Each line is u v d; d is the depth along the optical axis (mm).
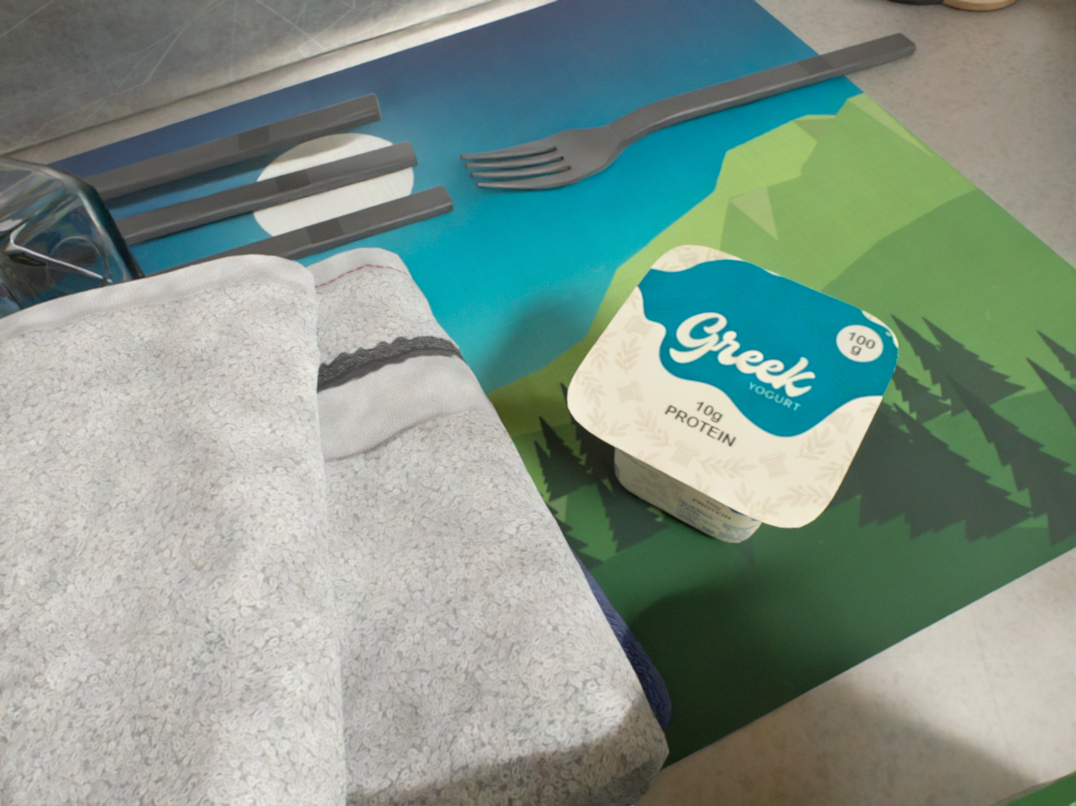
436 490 183
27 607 160
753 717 183
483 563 170
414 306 224
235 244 282
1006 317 242
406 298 225
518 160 289
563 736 143
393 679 162
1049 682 185
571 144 296
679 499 194
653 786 179
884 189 276
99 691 149
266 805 127
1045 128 292
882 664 190
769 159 289
